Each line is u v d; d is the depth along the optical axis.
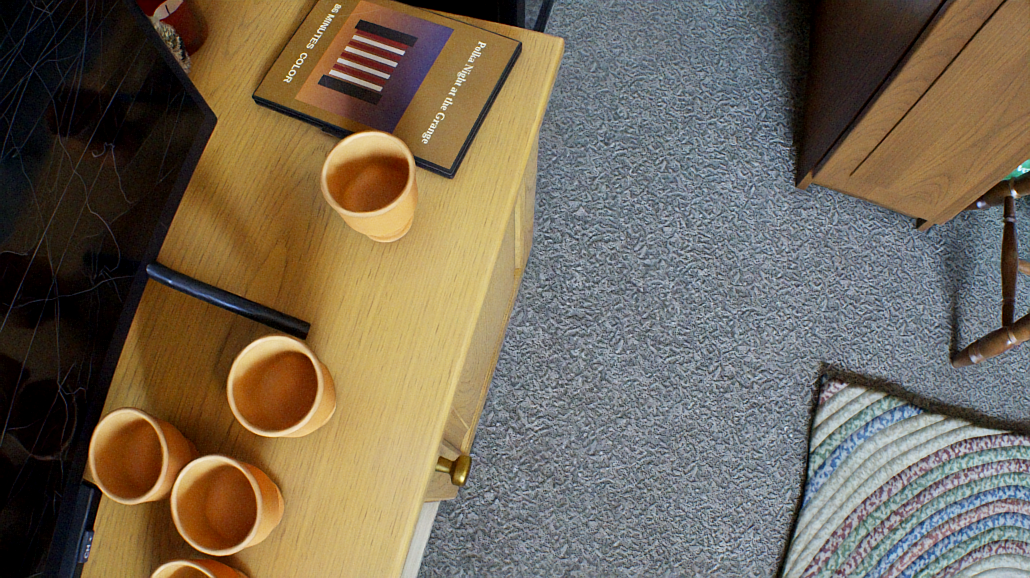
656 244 1.119
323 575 0.458
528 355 1.071
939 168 0.896
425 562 0.984
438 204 0.536
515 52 0.560
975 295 1.089
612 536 0.992
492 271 0.525
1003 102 0.709
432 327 0.509
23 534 0.351
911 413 1.017
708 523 0.994
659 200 1.141
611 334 1.079
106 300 0.407
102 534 0.463
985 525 0.963
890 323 1.077
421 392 0.495
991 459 0.990
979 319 1.076
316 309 0.513
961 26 0.636
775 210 1.135
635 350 1.071
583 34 1.237
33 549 0.363
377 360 0.502
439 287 0.517
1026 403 1.029
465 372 0.666
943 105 0.768
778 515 0.994
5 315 0.311
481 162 0.546
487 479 1.018
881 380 1.050
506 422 1.042
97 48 0.329
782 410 1.041
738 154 1.165
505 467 1.023
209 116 0.474
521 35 0.580
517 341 1.077
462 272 0.520
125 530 0.465
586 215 1.134
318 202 0.538
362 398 0.494
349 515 0.471
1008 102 0.704
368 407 0.493
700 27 1.243
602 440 1.033
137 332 0.509
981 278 1.098
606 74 1.211
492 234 0.528
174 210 0.464
